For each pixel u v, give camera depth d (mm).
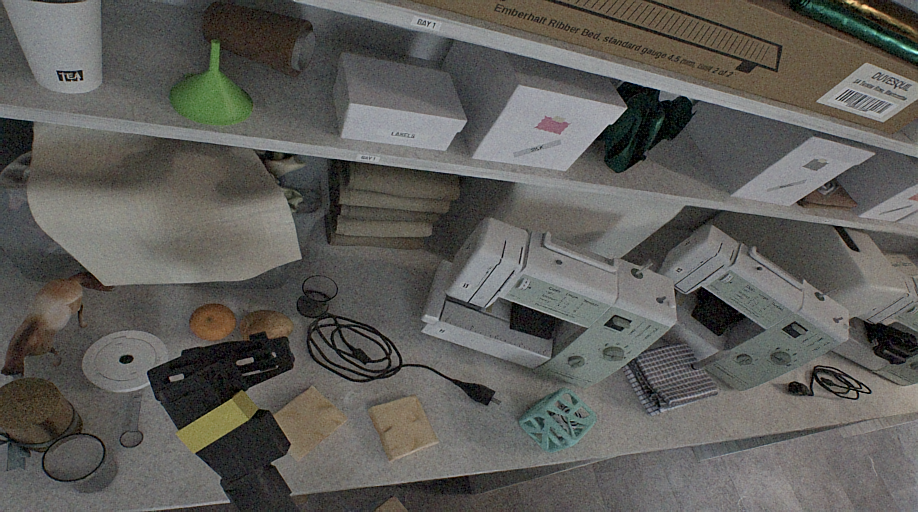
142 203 638
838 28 661
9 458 635
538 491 1649
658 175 912
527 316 984
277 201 704
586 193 993
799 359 1093
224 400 463
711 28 595
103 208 622
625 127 818
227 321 824
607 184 833
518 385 1016
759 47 632
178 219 657
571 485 1703
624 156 832
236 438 452
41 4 456
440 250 1164
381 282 1051
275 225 711
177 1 717
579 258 880
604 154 889
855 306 1205
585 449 979
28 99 535
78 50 517
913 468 2369
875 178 1097
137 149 723
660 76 630
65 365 750
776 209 999
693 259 1082
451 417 923
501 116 678
